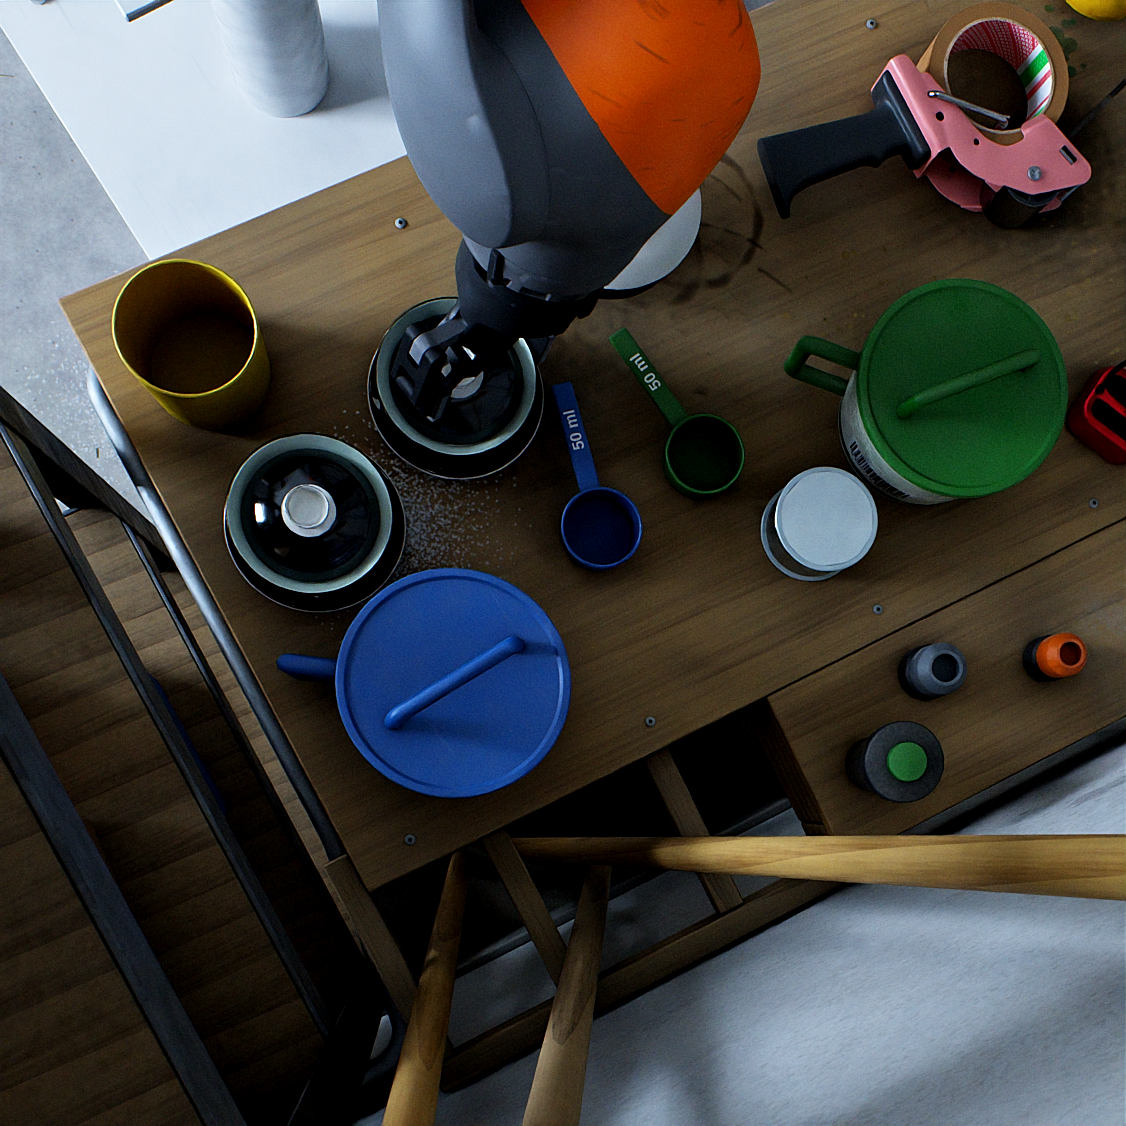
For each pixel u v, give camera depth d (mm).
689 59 825
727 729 2122
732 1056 940
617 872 2097
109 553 1475
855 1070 794
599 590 1234
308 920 1513
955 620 1289
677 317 1243
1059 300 1302
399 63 820
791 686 1264
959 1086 697
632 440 1237
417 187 1204
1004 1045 722
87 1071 651
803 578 1261
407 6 800
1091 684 1312
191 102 1972
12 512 1051
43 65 1939
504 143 817
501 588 1102
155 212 1966
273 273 1185
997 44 1268
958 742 1291
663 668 1244
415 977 1249
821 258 1264
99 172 1953
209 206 1978
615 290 1197
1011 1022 750
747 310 1253
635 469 1238
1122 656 1317
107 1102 653
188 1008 1076
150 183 1964
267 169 1990
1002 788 1413
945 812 1434
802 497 1202
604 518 1230
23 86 1947
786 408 1260
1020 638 1299
